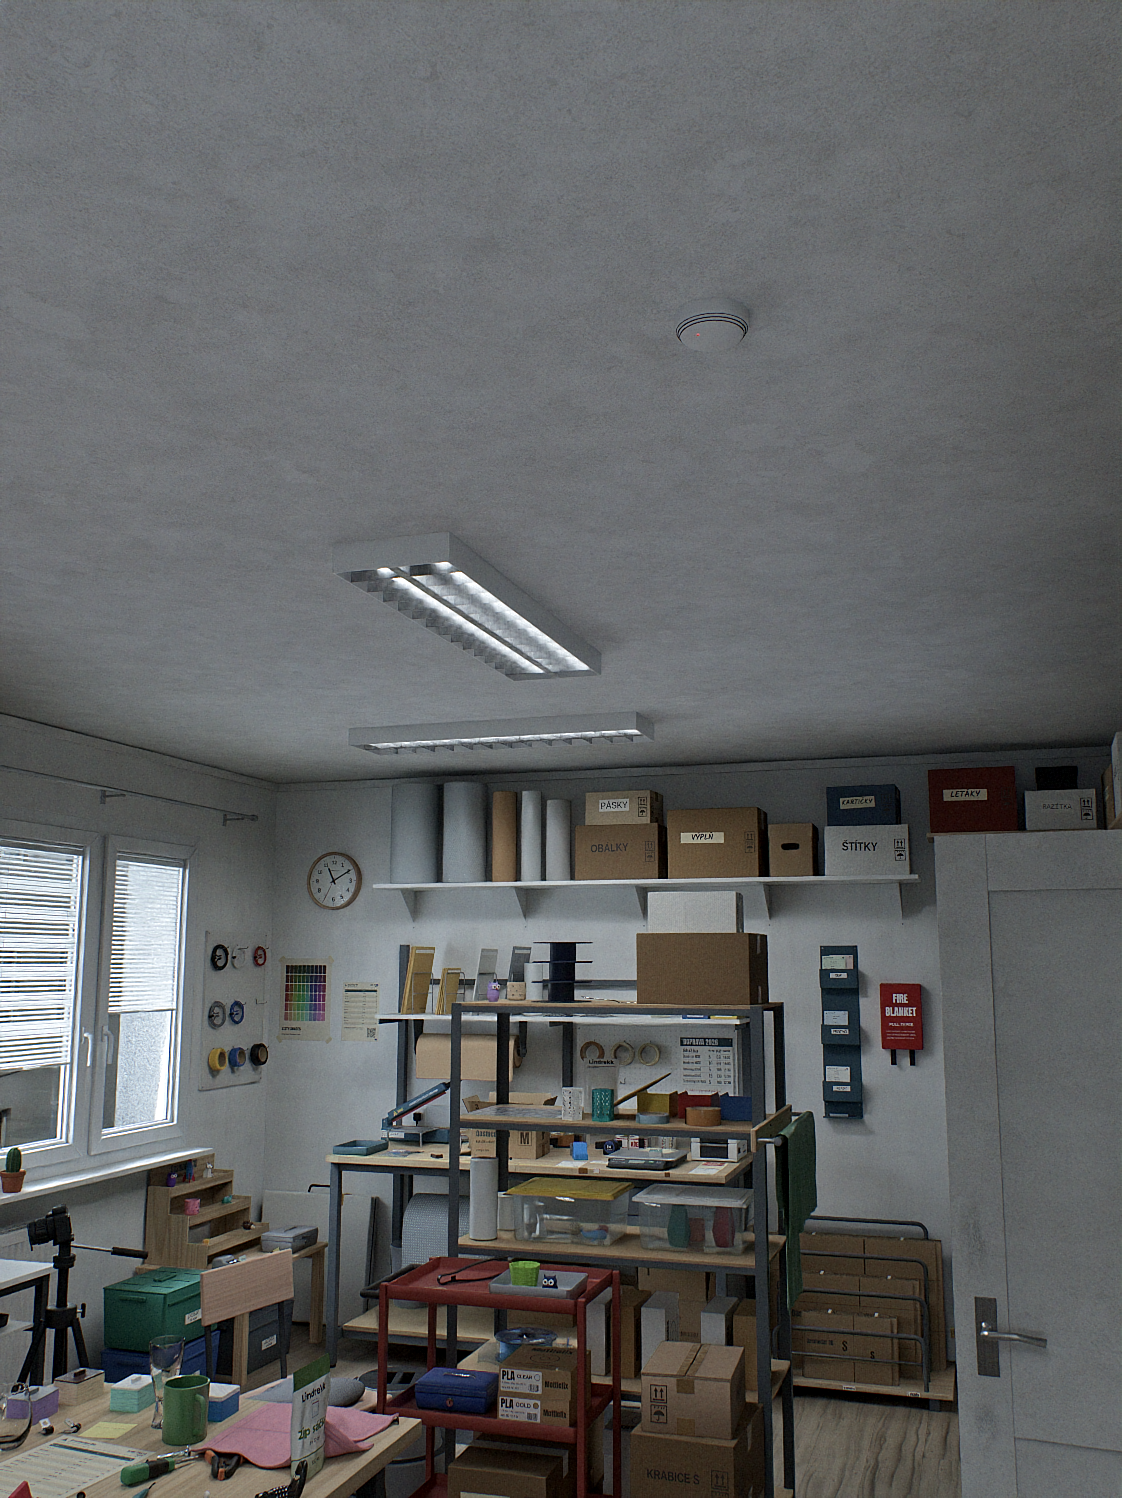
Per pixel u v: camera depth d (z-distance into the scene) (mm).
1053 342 2028
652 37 1362
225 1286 3917
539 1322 5787
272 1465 2196
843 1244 5681
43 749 5275
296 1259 5884
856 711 4986
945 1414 5114
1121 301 1902
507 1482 3478
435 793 6529
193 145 1543
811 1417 5077
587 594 3415
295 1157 6665
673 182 1615
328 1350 5701
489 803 6627
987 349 2051
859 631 3789
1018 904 2730
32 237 1740
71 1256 3636
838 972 5926
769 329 1988
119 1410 2483
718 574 3238
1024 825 5677
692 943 4054
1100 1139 2606
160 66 1408
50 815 5297
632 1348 3972
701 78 1425
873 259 1790
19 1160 4874
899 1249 5607
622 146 1544
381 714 5063
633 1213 5409
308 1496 2087
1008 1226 2648
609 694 4680
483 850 6407
